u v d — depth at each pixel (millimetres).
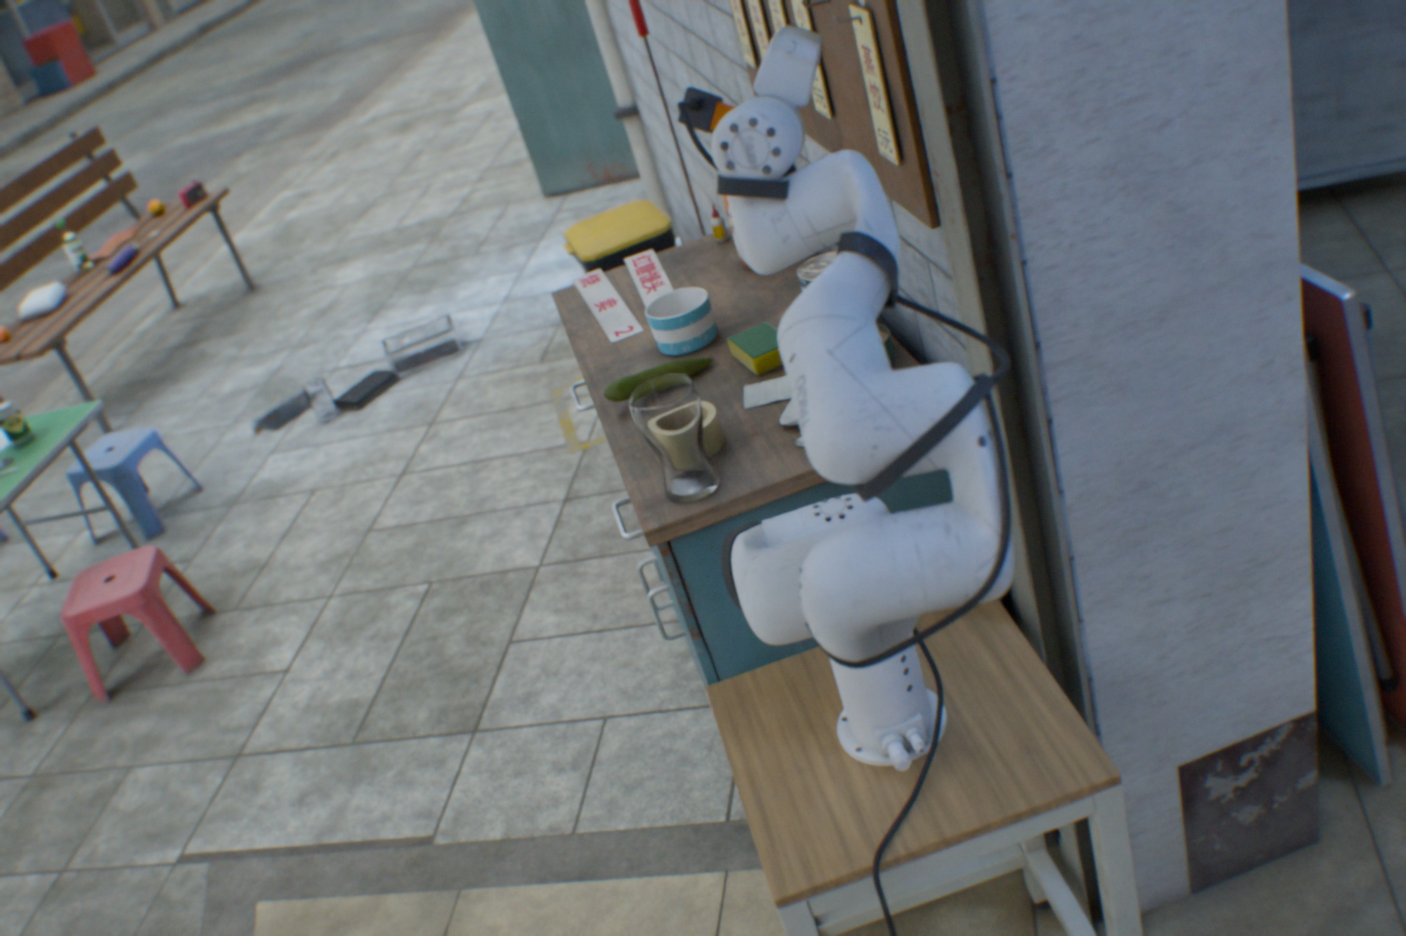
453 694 2799
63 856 2706
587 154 5403
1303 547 1602
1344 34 3201
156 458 4395
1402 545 1723
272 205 6872
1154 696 1665
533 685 2746
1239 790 1788
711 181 3100
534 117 5353
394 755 2680
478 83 7941
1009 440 1485
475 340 4452
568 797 2429
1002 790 1361
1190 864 1840
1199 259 1372
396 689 2874
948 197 1299
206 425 4514
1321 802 1939
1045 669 1492
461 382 4184
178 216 5367
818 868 1344
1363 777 1954
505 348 4314
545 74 5237
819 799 1425
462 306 4761
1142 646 1618
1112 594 1566
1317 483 1609
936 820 1353
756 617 1212
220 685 3092
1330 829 1895
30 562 3989
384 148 7214
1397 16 3157
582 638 2836
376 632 3091
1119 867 1403
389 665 2963
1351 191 3548
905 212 1652
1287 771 1793
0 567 4024
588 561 3087
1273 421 1497
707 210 3340
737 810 2279
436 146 6902
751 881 2136
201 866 2556
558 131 5367
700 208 3451
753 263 1190
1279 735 1754
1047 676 1481
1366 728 1870
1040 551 1571
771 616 1204
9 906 2616
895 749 1406
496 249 5195
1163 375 1432
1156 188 1321
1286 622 1657
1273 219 1369
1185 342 1418
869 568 1012
